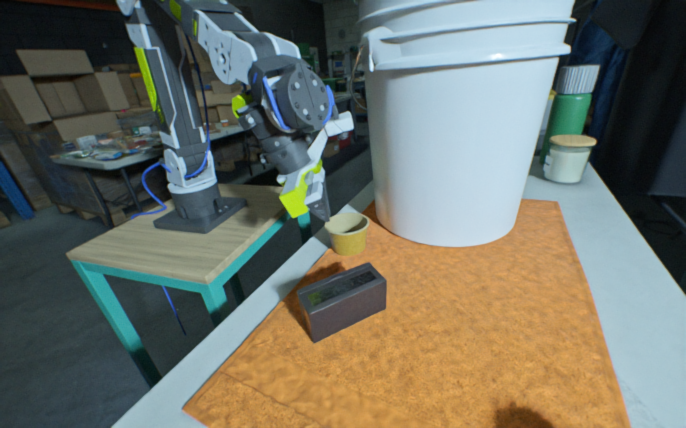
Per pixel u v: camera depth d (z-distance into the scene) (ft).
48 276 6.594
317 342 1.084
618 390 0.850
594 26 3.376
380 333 1.098
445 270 1.392
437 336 1.066
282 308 1.256
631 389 0.863
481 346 1.015
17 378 4.280
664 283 1.225
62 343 4.806
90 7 12.982
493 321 1.106
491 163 1.315
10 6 11.377
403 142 1.386
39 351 4.696
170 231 1.975
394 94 1.314
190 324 4.952
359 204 2.160
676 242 5.863
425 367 0.963
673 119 2.637
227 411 0.888
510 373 0.922
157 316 5.185
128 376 4.162
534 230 1.638
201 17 1.124
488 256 1.462
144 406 0.936
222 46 1.094
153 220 2.156
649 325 1.051
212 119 9.337
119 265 1.696
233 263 1.690
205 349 1.114
